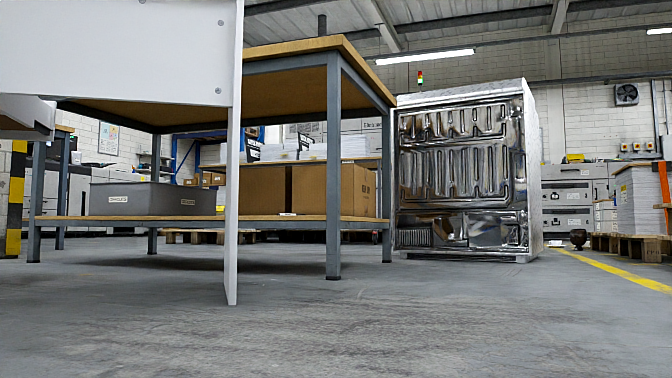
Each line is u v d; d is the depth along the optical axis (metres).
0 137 1.511
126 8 1.057
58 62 1.007
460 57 8.446
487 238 2.337
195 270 1.827
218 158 10.081
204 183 9.105
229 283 1.034
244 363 0.592
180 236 7.507
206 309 0.975
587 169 5.727
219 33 1.110
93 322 0.822
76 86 1.013
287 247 3.895
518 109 2.326
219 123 2.713
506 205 2.299
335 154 1.567
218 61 1.103
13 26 0.988
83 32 1.027
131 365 0.572
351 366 0.583
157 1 1.078
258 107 2.403
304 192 2.052
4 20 0.984
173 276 1.601
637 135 7.316
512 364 0.586
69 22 1.021
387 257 2.279
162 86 1.063
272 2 7.276
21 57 0.987
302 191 2.056
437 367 0.577
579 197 5.736
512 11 7.462
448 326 0.818
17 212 2.295
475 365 0.584
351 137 4.908
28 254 2.048
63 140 3.174
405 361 0.604
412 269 1.924
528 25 8.090
